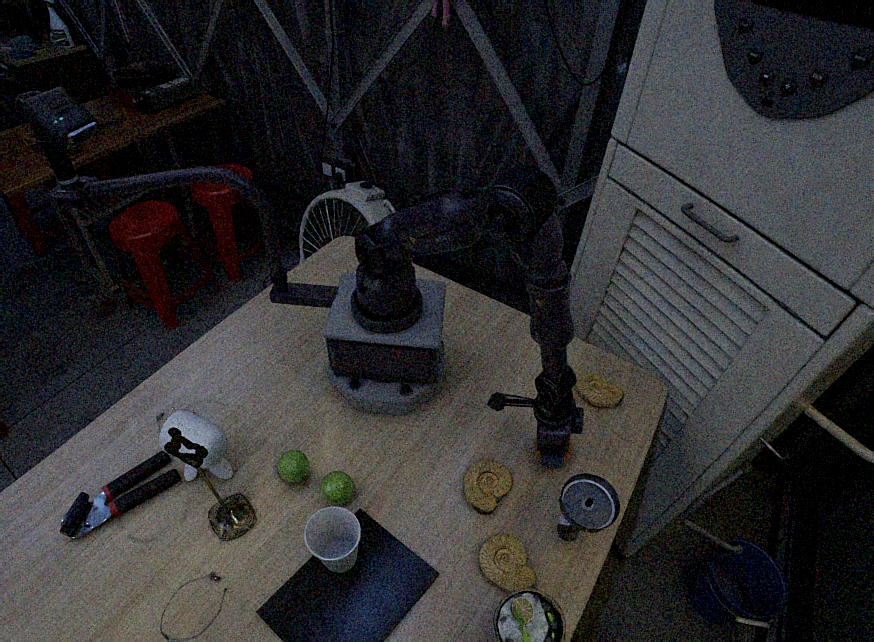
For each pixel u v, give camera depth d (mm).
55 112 544
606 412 943
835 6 542
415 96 3283
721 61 703
